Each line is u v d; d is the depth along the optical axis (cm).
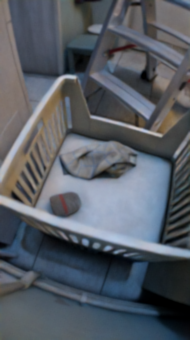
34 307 30.7
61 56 112.6
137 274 71.0
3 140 50.7
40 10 81.6
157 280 55.4
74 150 61.1
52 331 21.7
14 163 35.4
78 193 58.2
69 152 61.5
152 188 59.6
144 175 61.7
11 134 54.0
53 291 45.7
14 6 79.2
